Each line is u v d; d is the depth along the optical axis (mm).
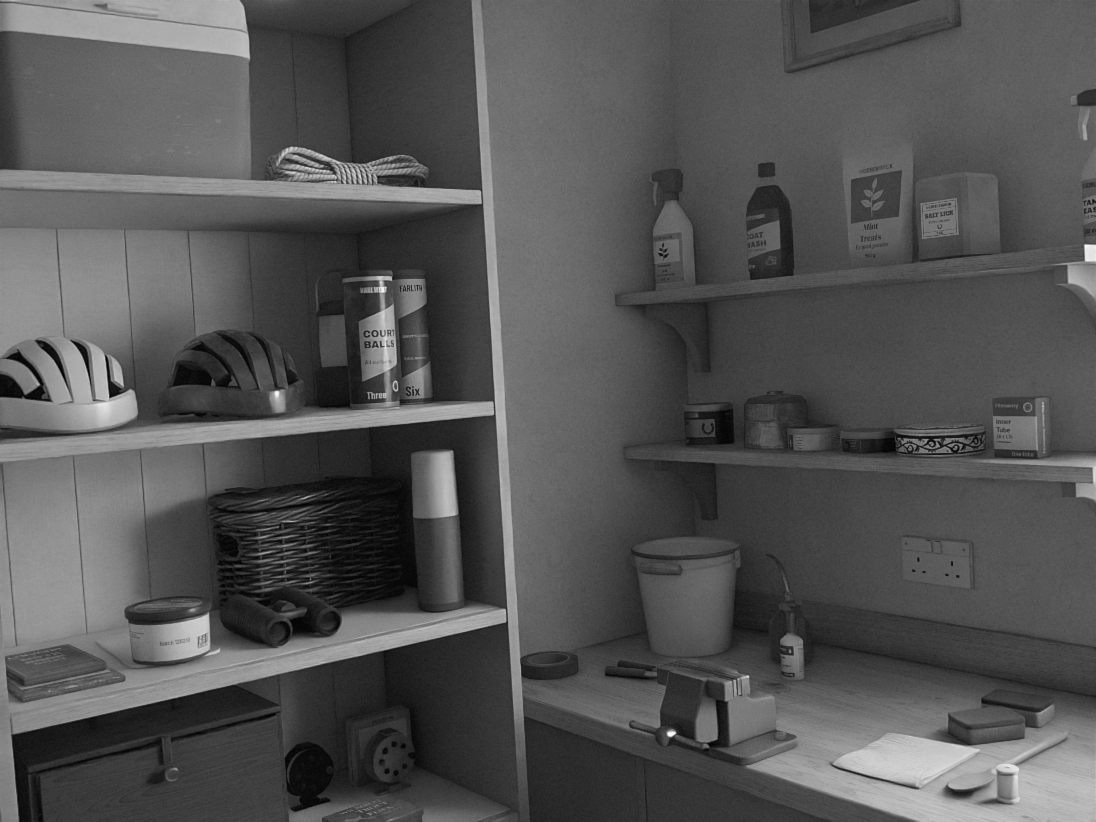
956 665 2121
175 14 1585
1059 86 1915
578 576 2439
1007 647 2039
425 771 2051
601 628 2478
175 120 1589
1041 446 1863
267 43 2002
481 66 1800
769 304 2431
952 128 2073
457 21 1820
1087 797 1521
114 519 1845
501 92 2317
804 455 2129
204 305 1935
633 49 2531
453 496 1838
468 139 1820
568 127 2421
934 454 1957
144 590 1874
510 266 2331
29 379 1489
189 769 1668
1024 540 2024
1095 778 1582
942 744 1726
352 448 2103
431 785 1982
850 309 2273
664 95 2588
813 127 2310
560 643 2410
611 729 1937
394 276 1848
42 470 1778
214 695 1836
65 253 1799
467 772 1955
